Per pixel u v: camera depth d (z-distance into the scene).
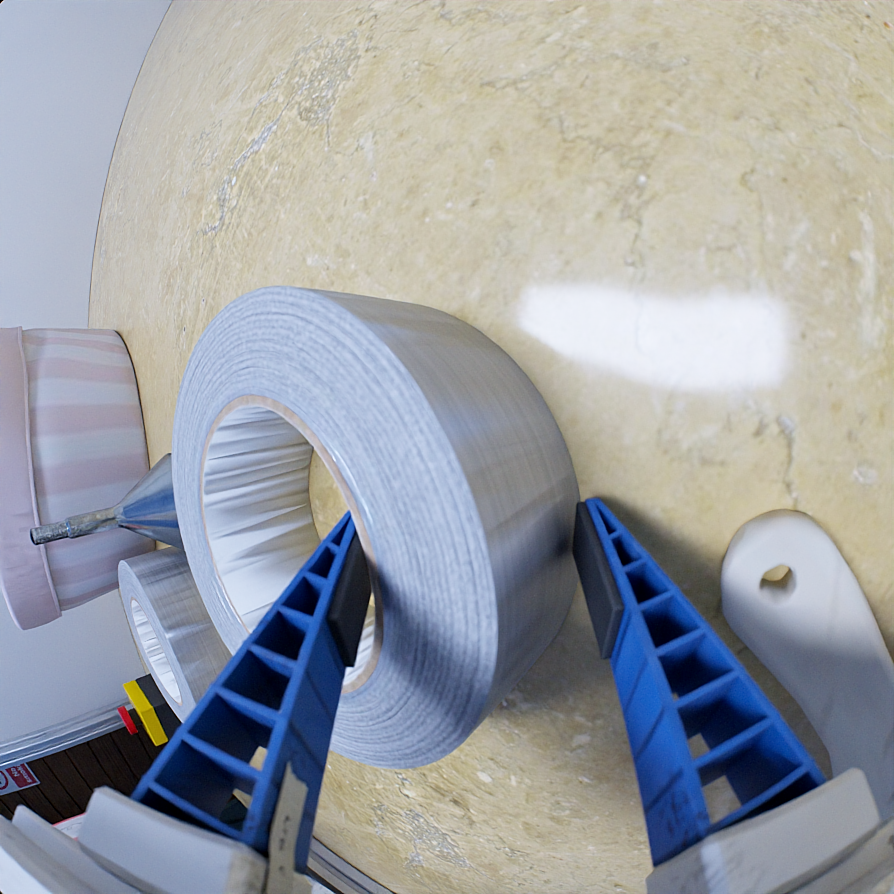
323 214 0.142
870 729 0.052
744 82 0.062
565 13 0.080
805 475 0.074
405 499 0.077
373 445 0.079
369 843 0.209
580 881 0.120
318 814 0.241
